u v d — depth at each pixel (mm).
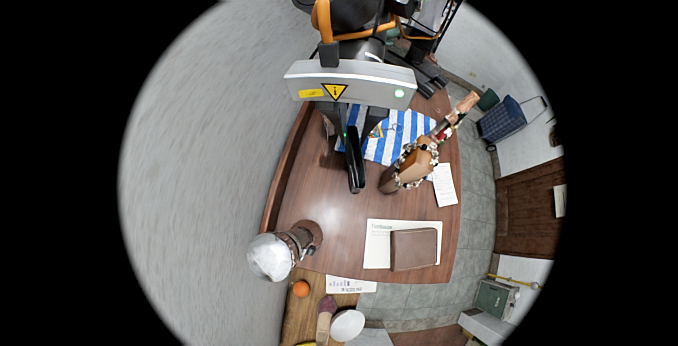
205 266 118
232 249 175
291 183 301
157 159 57
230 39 76
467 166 1244
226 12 50
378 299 940
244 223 204
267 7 85
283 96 228
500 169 1152
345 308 497
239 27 75
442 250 283
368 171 315
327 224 286
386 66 76
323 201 296
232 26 67
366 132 192
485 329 541
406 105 86
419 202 306
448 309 909
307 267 265
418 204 304
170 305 56
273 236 108
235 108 131
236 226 183
